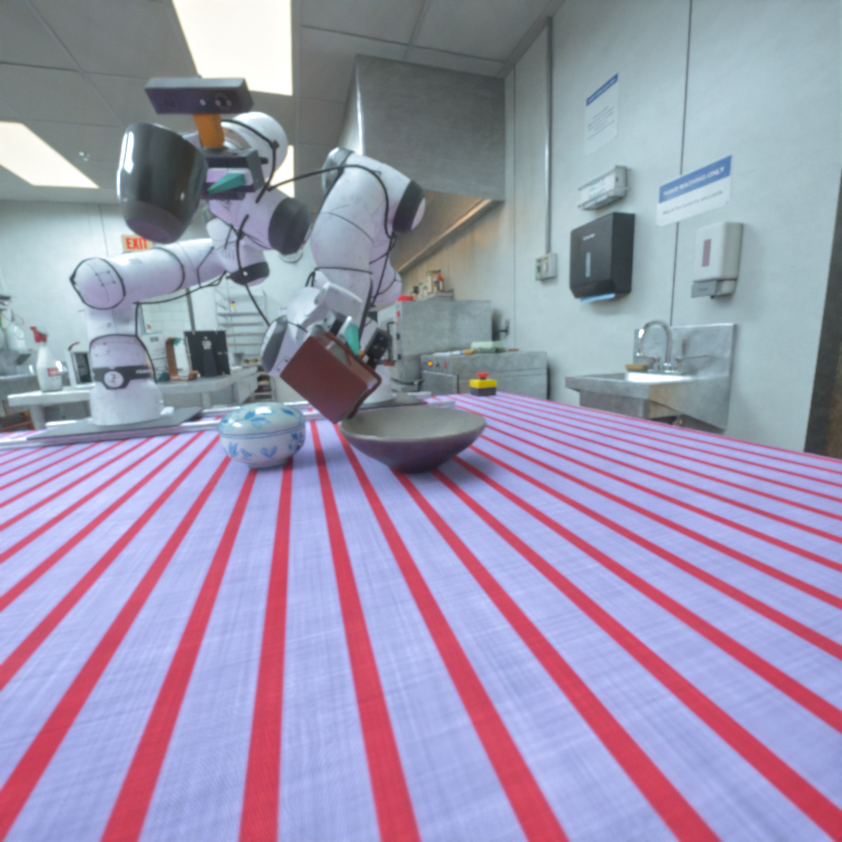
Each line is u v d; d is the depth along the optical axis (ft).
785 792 0.499
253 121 1.928
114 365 3.032
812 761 0.533
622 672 0.698
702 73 4.502
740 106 4.167
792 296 3.908
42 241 13.714
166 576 1.071
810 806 0.482
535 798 0.510
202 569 1.099
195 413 3.494
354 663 0.748
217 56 7.310
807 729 0.577
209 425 3.103
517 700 0.654
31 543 1.296
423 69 7.846
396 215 2.559
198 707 0.665
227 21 6.533
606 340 6.364
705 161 4.583
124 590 1.013
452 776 0.542
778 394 4.113
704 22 4.415
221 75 7.827
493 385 4.318
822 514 1.249
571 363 7.240
